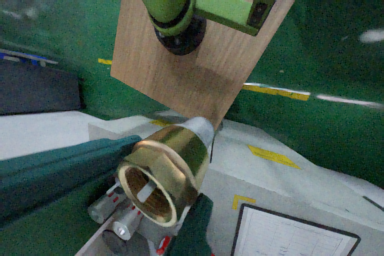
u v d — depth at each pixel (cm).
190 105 38.0
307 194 23.8
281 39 83.1
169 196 5.3
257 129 87.1
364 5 68.0
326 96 83.4
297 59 83.2
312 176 32.1
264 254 25.9
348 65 76.1
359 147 84.9
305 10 75.8
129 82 43.1
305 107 88.8
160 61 37.3
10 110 104.0
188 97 37.5
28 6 151.9
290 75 86.7
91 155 6.0
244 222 25.4
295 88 87.7
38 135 85.9
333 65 78.3
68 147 5.7
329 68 79.3
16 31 172.4
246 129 77.9
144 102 133.7
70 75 137.8
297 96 88.5
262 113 98.9
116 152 7.1
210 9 22.6
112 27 122.0
